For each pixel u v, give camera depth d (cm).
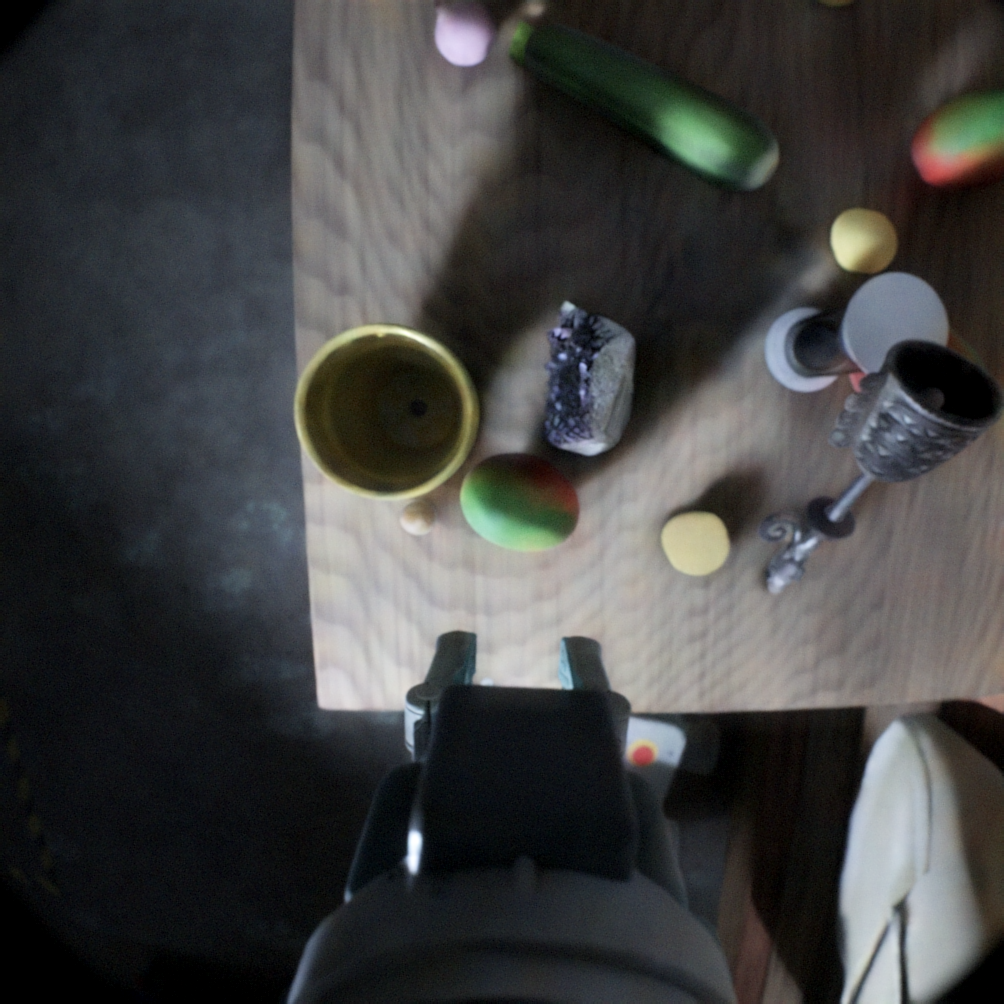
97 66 119.7
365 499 43.5
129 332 128.0
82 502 133.7
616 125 39.5
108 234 125.1
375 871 8.9
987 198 39.2
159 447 131.3
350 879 9.1
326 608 44.7
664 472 42.6
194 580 135.3
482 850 7.6
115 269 126.1
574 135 39.6
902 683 44.2
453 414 41.5
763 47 38.4
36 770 144.8
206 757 141.7
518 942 6.6
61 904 152.0
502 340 41.6
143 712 140.6
